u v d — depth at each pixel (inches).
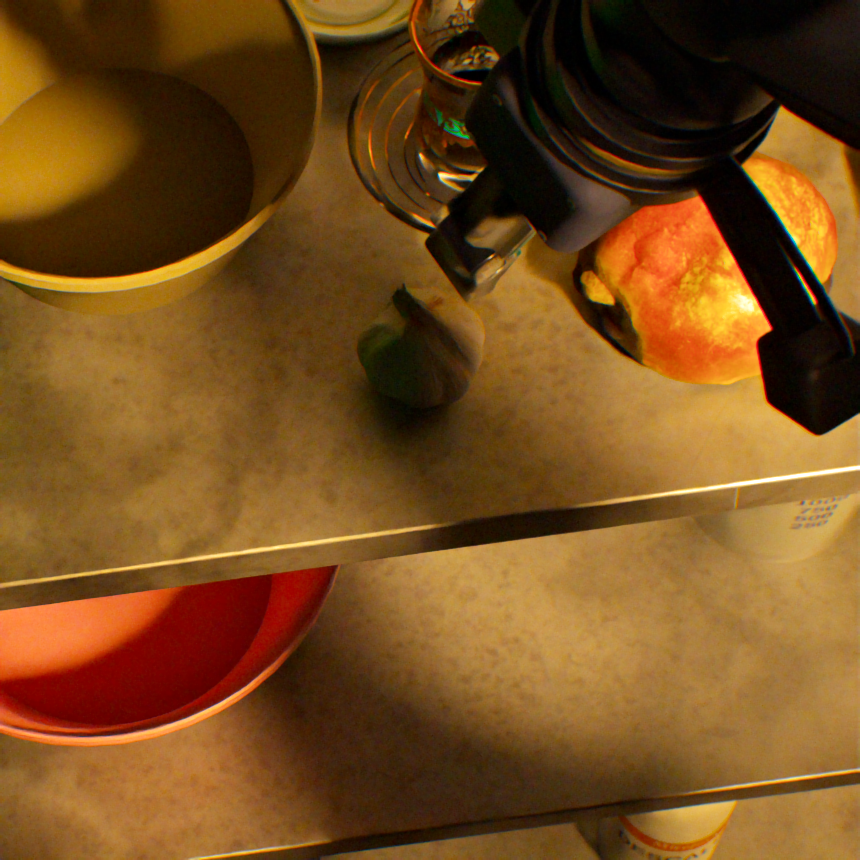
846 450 36.17
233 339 37.87
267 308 38.06
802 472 36.08
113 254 38.54
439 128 37.07
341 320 37.85
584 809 50.46
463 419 36.93
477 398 37.06
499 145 24.86
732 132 23.05
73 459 37.19
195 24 38.98
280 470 36.81
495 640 52.18
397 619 52.58
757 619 51.88
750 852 68.76
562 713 51.34
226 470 36.89
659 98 22.08
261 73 38.30
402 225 38.51
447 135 37.04
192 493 36.77
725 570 52.43
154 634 52.73
